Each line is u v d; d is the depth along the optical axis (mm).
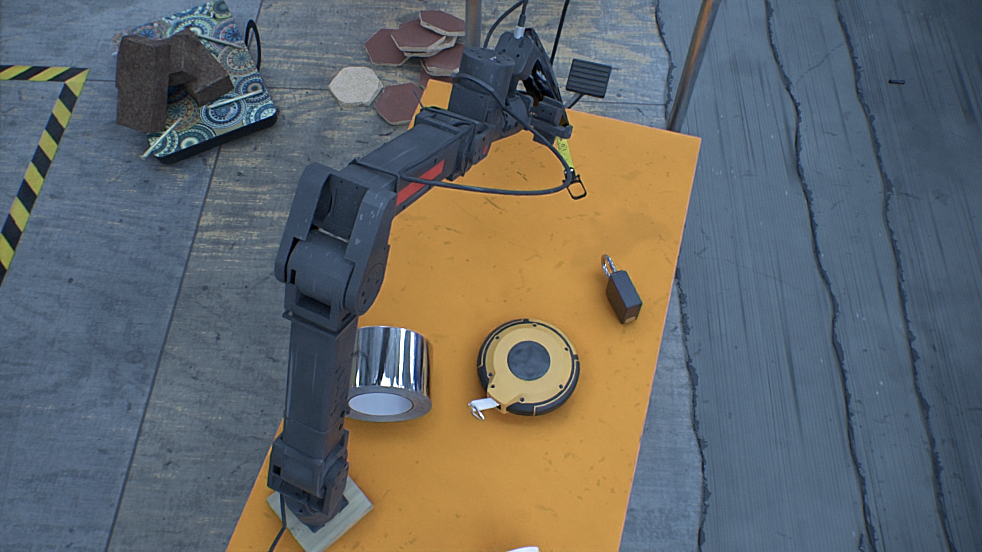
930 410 1592
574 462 1020
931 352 1654
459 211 1212
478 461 1022
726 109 1990
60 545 1486
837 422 1588
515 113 1017
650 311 1126
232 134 1928
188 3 2198
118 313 1726
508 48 995
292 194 1877
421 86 2029
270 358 1671
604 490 1002
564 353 1049
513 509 992
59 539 1492
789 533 1484
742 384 1630
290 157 1931
